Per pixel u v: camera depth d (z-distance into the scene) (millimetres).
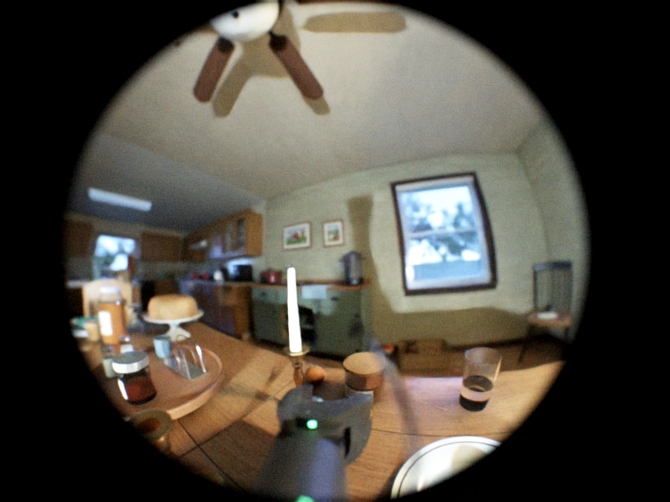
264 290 2062
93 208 1651
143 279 2772
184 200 2417
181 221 3428
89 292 461
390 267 1854
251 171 1963
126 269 1295
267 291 2037
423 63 611
